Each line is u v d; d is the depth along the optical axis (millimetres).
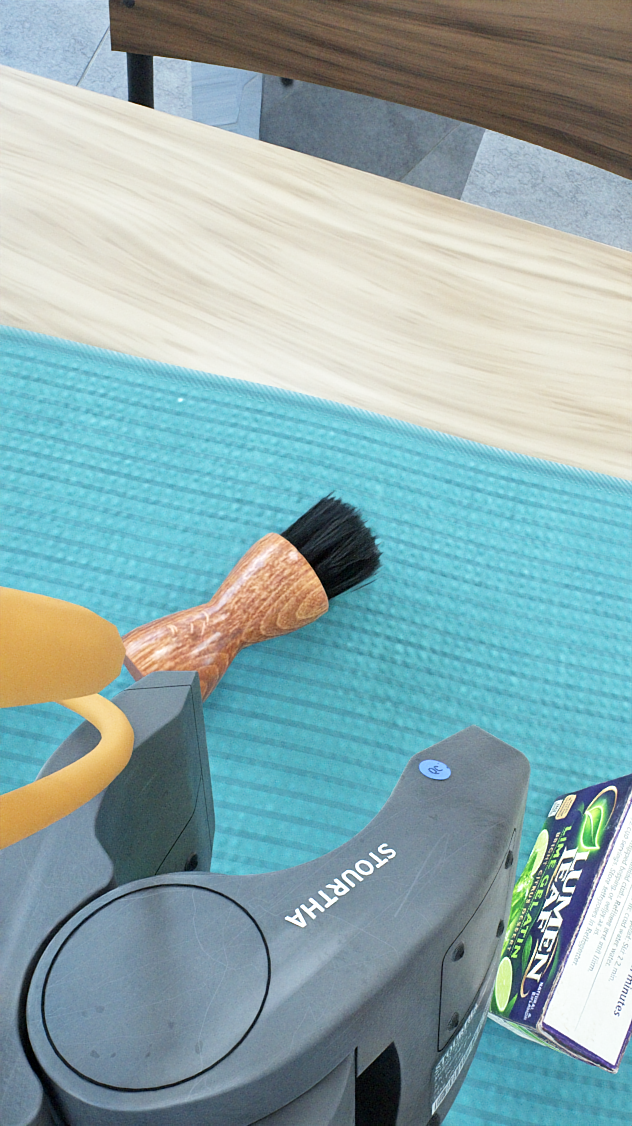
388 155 1144
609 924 256
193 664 306
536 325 429
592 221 1476
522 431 404
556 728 352
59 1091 126
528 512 386
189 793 219
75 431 373
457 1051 182
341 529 333
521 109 619
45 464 366
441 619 363
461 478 387
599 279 445
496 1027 308
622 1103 304
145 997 136
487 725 348
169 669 301
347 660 351
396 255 434
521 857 331
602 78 586
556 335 428
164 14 597
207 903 152
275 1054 128
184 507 367
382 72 618
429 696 350
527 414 408
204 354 398
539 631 366
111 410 378
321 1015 133
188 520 365
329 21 593
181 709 208
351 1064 139
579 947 252
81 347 387
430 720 346
